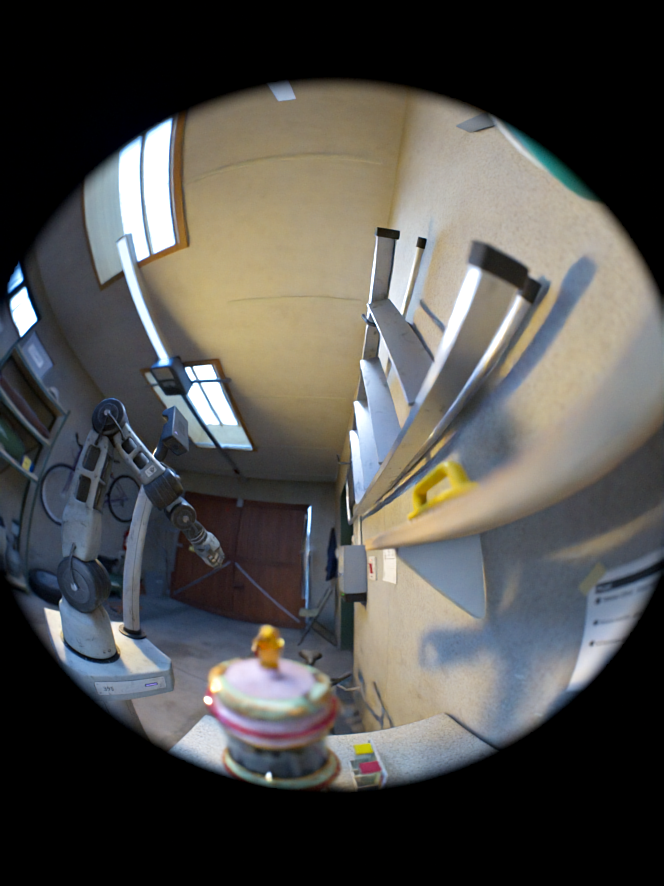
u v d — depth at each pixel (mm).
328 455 2723
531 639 77
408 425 340
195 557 2525
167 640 838
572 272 62
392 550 651
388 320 461
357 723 320
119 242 360
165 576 2211
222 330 1194
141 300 787
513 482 64
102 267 460
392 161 314
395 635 460
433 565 230
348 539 2293
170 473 363
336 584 2394
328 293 1032
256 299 1031
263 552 2766
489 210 131
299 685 77
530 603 114
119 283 634
